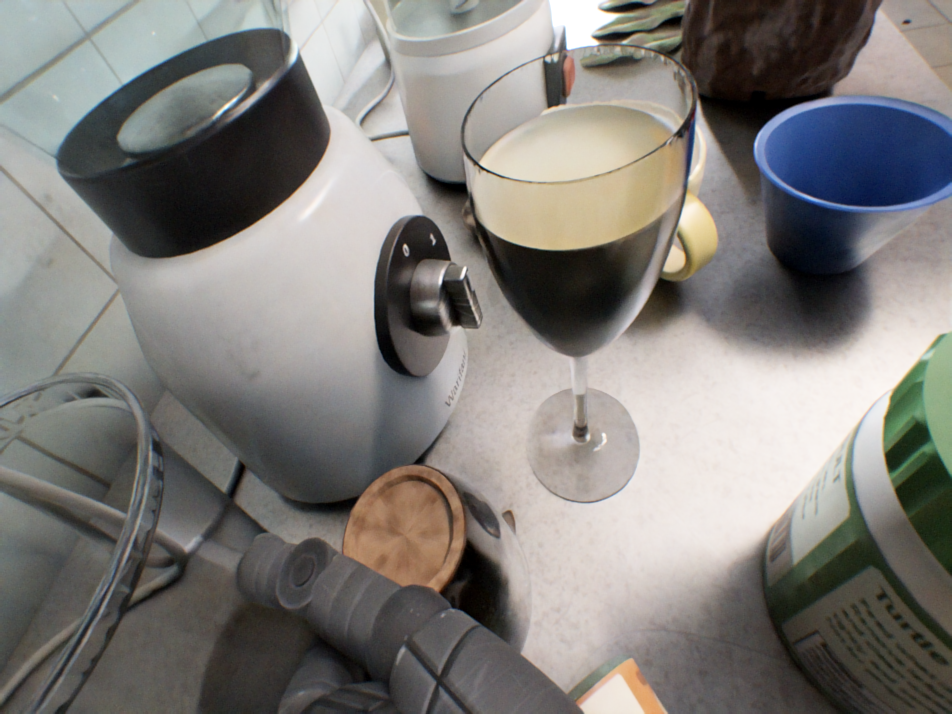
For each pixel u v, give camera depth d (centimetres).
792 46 33.9
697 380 25.7
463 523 15.0
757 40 34.6
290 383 18.8
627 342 28.3
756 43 34.8
